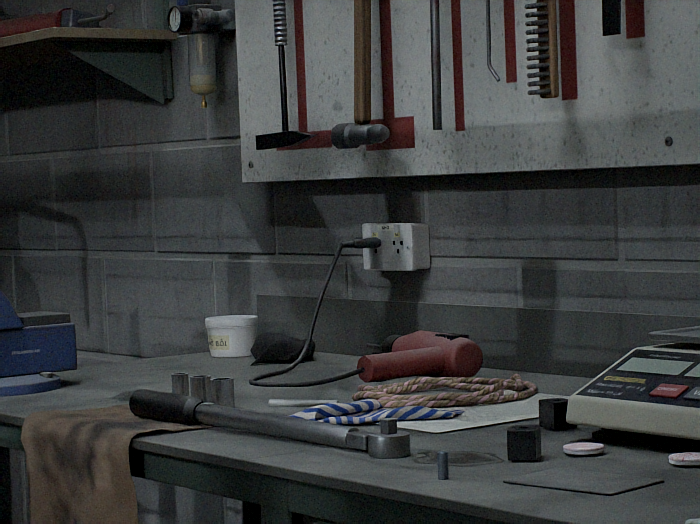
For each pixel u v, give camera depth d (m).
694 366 1.727
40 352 2.430
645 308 2.237
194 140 3.097
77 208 3.462
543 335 2.378
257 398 2.231
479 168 2.385
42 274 3.597
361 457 1.722
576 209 2.326
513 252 2.432
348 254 2.743
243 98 2.844
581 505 1.429
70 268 3.496
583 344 2.317
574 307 2.342
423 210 2.589
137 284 3.283
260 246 2.940
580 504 1.433
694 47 2.062
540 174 2.379
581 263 2.330
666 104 2.103
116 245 3.344
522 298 2.428
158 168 3.195
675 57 2.086
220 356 2.778
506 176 2.434
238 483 1.803
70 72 3.448
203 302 3.097
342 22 2.615
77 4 3.407
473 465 1.648
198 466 1.865
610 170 2.271
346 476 1.614
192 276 3.122
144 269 3.258
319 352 2.803
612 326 2.271
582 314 2.315
